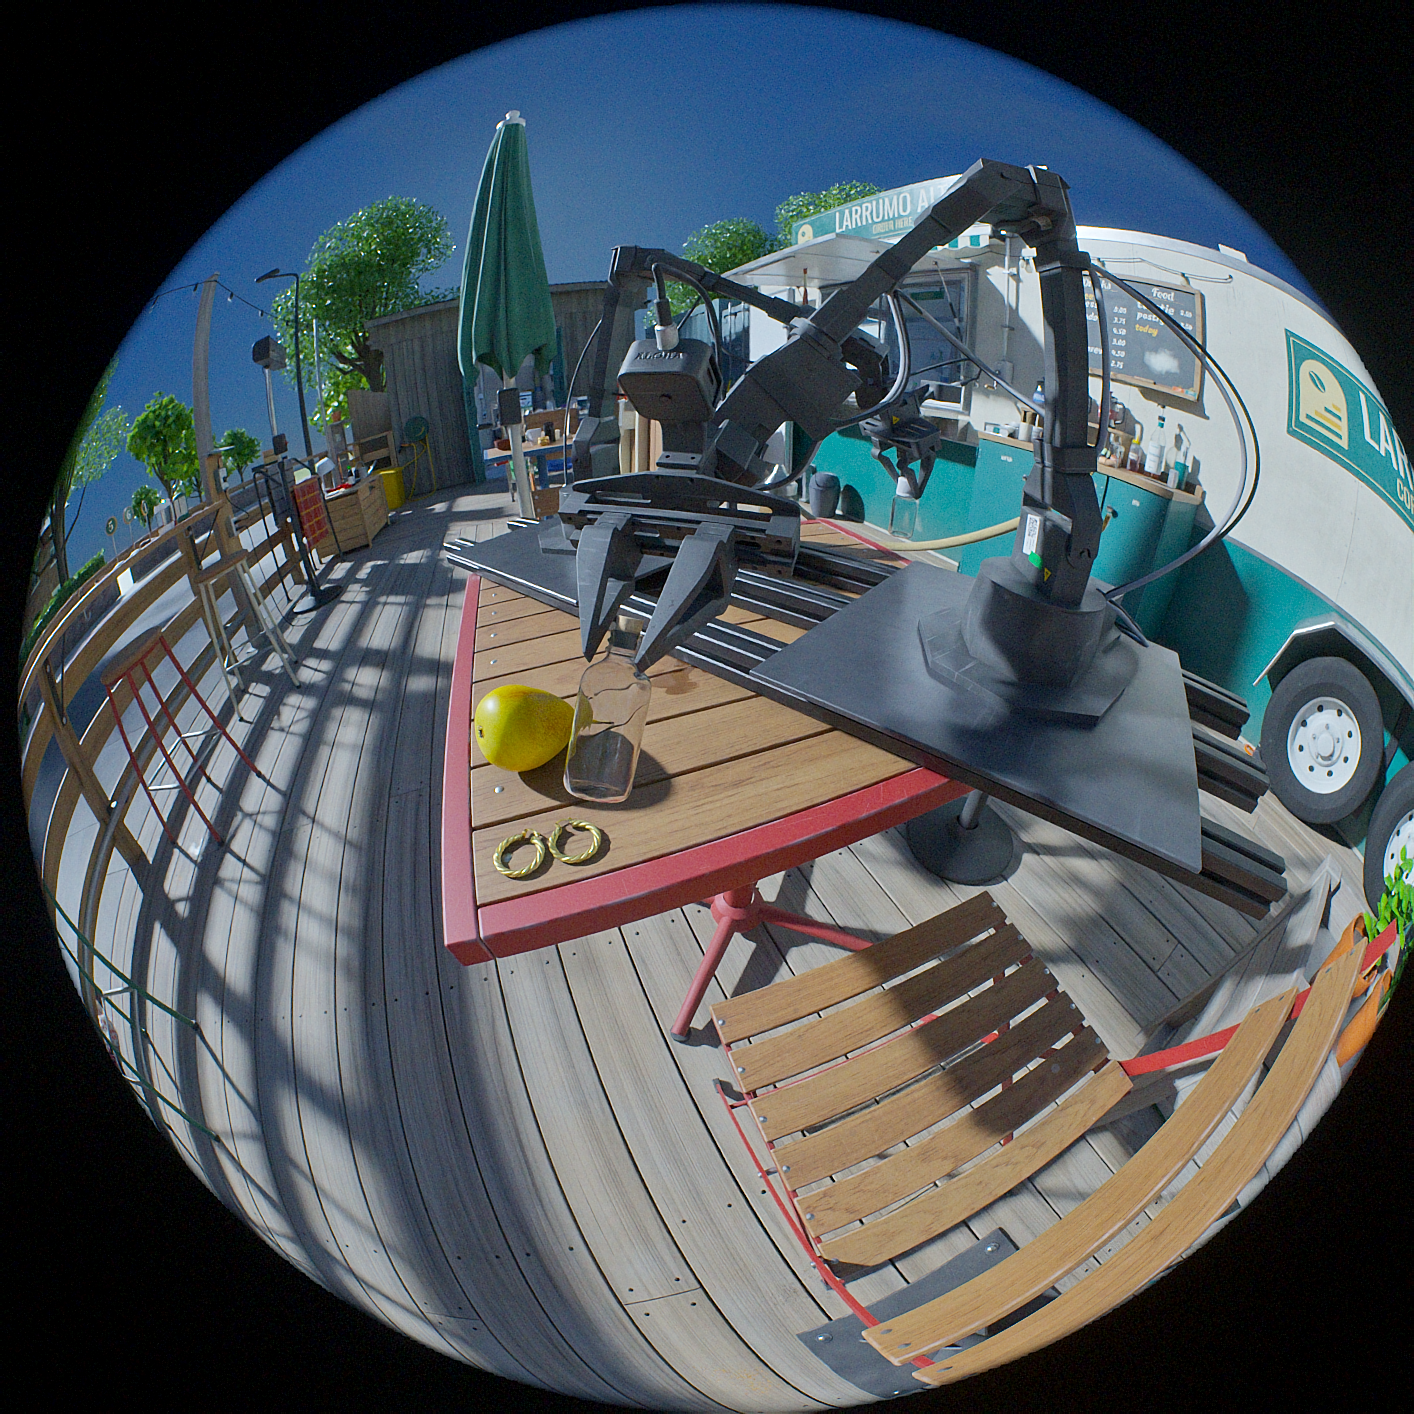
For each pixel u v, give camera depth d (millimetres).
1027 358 1913
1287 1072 97
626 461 1624
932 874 1139
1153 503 1338
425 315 4421
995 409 2242
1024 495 391
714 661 488
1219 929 859
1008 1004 457
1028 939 964
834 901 1092
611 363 580
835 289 2840
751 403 316
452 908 277
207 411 1349
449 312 4558
